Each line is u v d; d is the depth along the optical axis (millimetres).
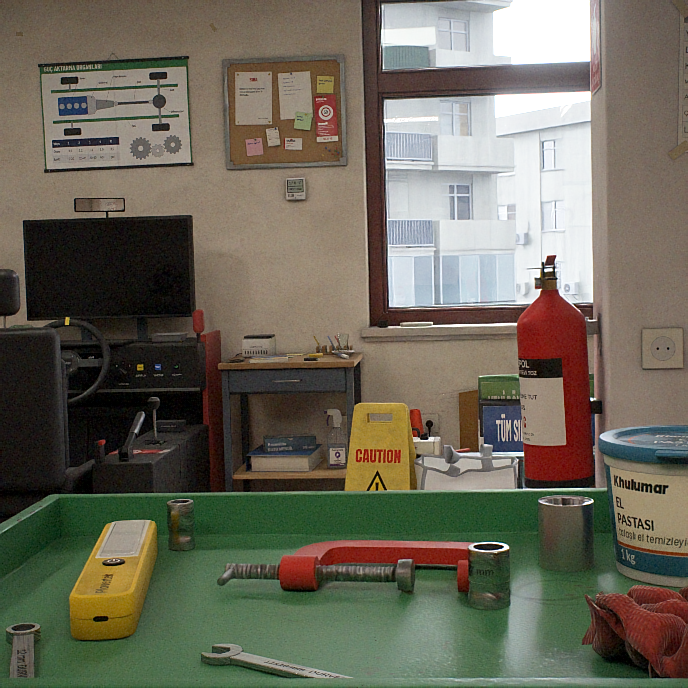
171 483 4399
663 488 788
